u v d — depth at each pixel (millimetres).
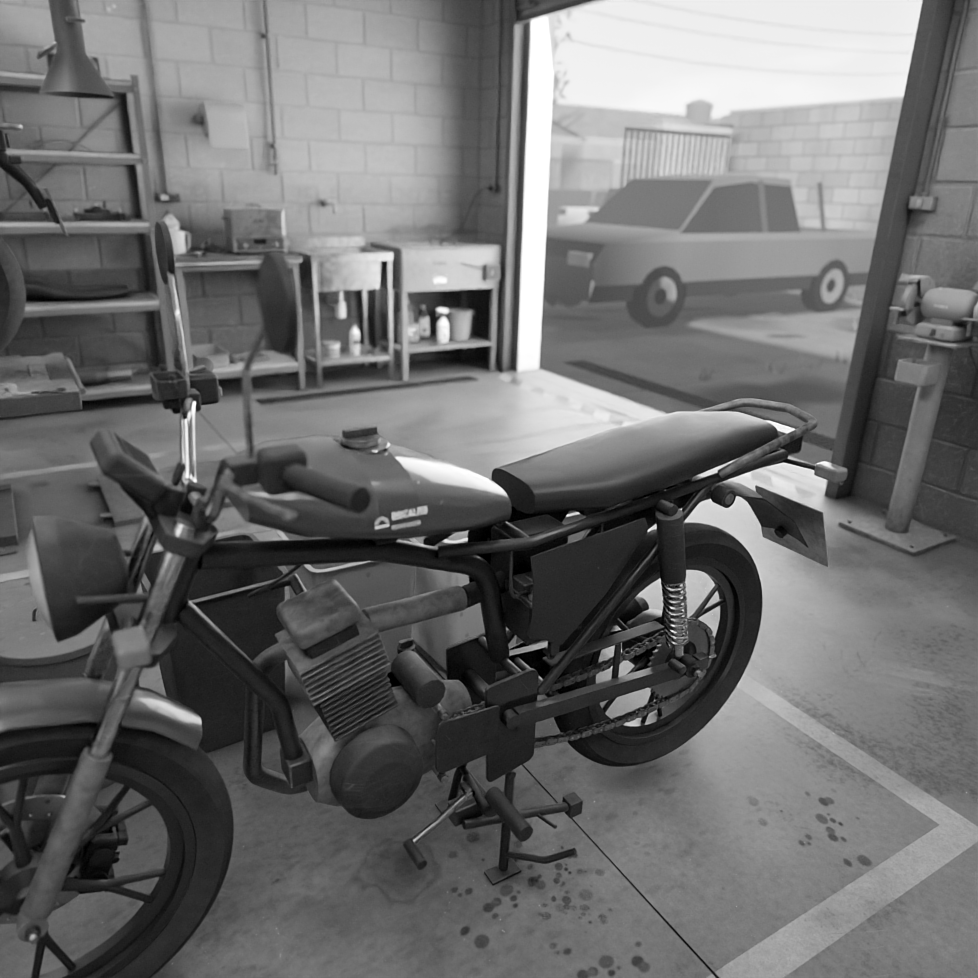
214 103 4765
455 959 1440
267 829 1717
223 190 5105
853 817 1792
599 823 1757
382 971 1415
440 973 1414
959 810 1821
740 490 1715
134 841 1677
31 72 4022
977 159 2988
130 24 4559
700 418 1650
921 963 1456
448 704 1489
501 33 5435
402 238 5842
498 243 5913
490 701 1480
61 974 1283
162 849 1659
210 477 3643
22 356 3340
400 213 5770
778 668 2345
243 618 1853
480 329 6351
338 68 5222
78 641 1690
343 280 5236
